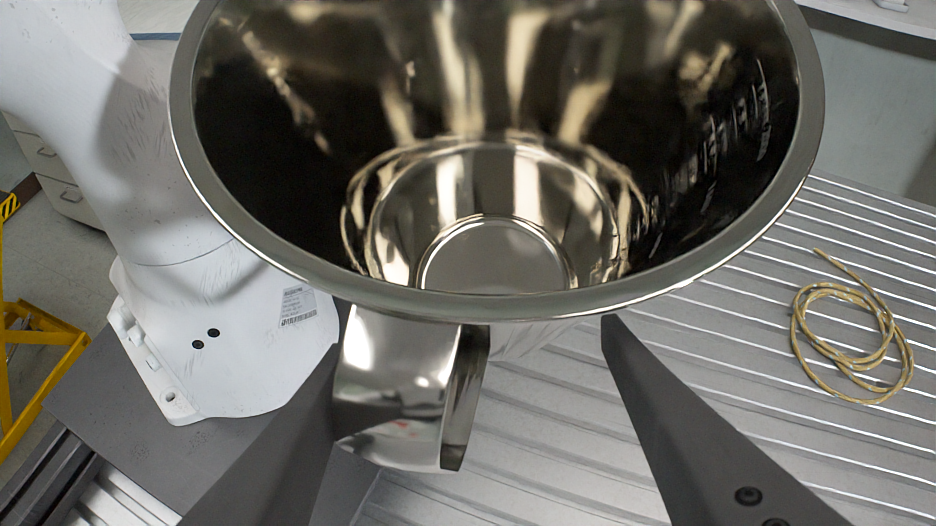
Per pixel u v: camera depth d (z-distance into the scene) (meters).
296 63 0.182
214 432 0.361
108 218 0.258
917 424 0.383
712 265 0.096
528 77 0.239
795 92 0.118
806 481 0.356
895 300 0.481
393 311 0.096
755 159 0.129
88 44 0.180
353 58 0.206
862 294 0.470
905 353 0.422
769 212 0.100
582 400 0.424
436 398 0.093
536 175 0.283
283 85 0.178
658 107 0.198
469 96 0.250
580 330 0.488
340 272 0.101
